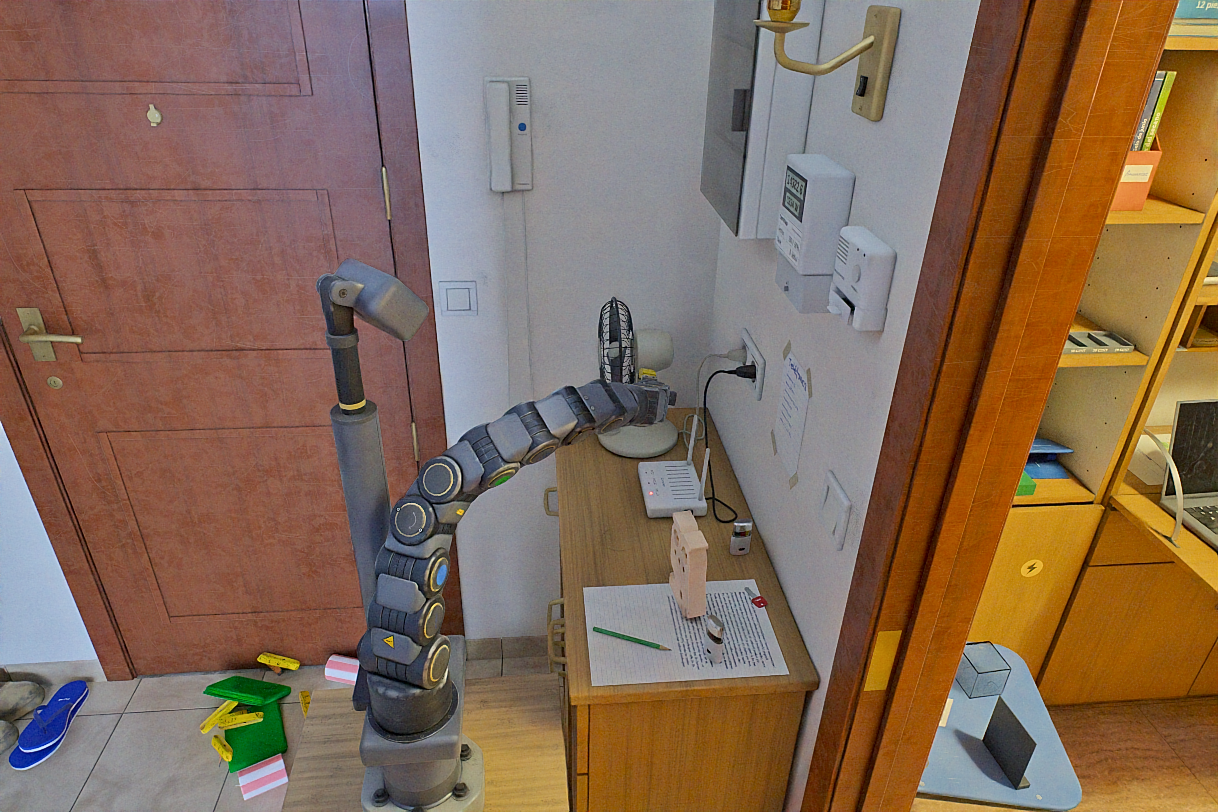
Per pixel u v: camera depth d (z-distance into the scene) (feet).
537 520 6.802
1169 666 6.819
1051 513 5.869
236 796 6.236
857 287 3.024
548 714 3.975
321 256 5.513
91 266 5.393
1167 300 5.197
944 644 3.272
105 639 6.942
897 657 3.283
